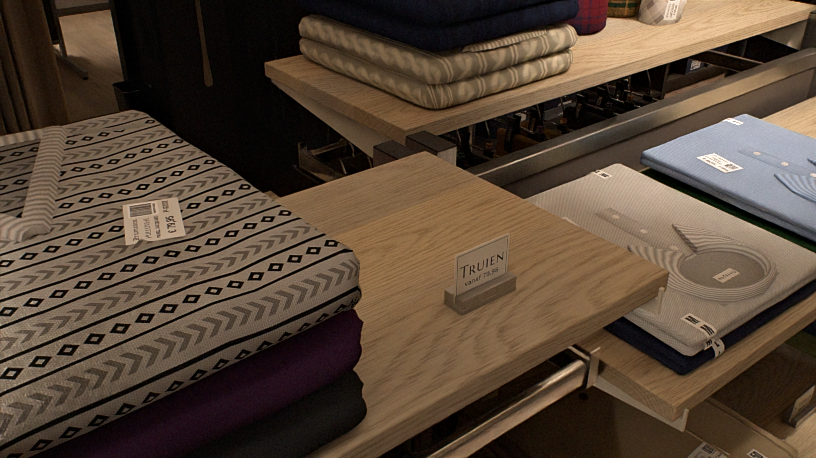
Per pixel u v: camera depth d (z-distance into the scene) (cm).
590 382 76.0
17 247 44.6
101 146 57.5
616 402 108.5
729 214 95.9
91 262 43.1
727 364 78.5
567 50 112.3
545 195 99.3
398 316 60.3
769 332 83.2
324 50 113.4
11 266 42.8
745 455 99.8
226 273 42.2
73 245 44.8
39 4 185.7
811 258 87.6
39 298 40.0
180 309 38.9
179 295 40.0
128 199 50.5
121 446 37.8
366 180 81.8
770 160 109.1
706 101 127.7
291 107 317.0
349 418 47.5
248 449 43.7
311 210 75.9
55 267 42.7
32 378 34.6
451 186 80.5
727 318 77.7
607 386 81.6
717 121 133.4
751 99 137.9
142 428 38.6
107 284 41.0
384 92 106.1
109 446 37.5
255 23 318.4
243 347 39.8
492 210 75.8
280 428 45.2
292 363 43.5
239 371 42.0
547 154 106.6
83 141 58.2
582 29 129.7
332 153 122.0
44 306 39.4
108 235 45.8
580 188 101.1
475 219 74.2
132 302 39.5
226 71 375.9
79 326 37.8
